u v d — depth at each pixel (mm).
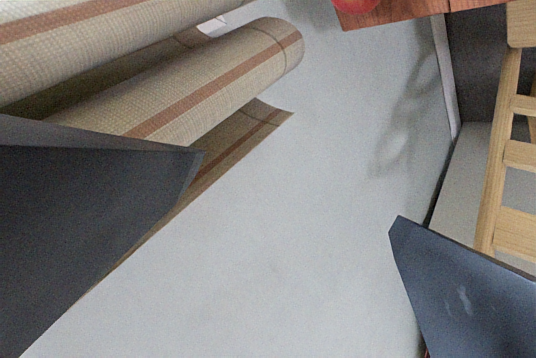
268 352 404
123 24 125
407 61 804
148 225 72
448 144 1214
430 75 981
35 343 213
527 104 515
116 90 142
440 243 99
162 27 144
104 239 55
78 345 233
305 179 459
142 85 145
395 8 353
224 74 167
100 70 203
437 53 1021
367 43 613
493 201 402
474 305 82
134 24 129
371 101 635
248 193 368
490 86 1167
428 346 89
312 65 465
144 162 56
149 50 228
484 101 1222
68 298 52
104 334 247
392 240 122
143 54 224
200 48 177
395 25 730
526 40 594
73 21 111
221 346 342
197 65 162
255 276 381
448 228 902
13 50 99
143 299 271
